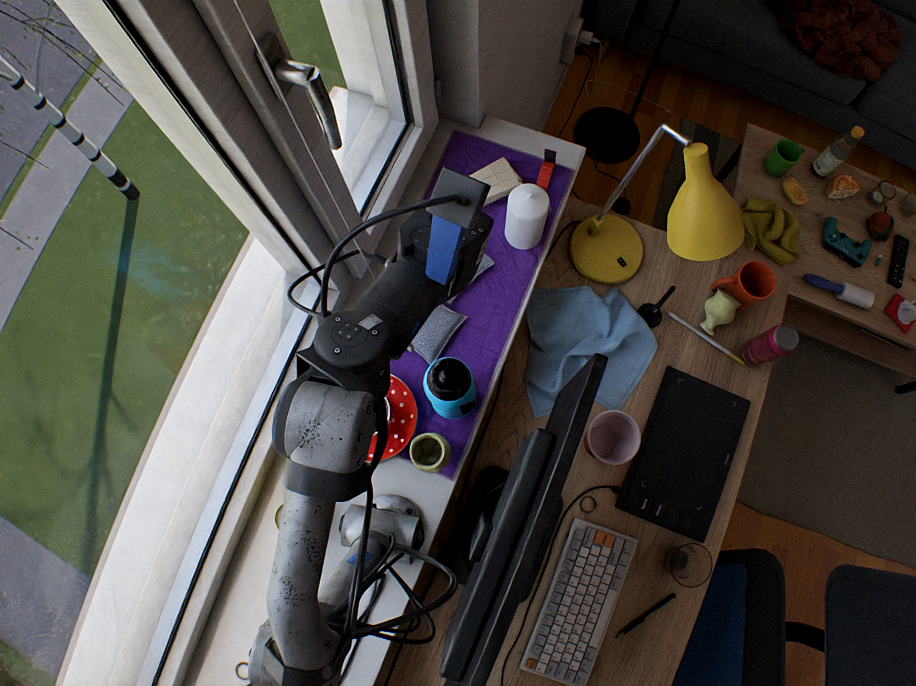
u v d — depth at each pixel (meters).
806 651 1.566
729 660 1.157
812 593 1.614
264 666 0.421
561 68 1.994
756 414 1.054
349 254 0.593
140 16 0.349
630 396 1.070
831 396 1.774
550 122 2.068
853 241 1.436
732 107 2.079
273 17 0.453
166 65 0.409
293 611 0.394
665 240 1.151
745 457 1.033
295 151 0.591
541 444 0.697
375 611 0.869
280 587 0.396
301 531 0.404
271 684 0.424
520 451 0.817
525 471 0.689
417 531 0.789
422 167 1.070
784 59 1.684
